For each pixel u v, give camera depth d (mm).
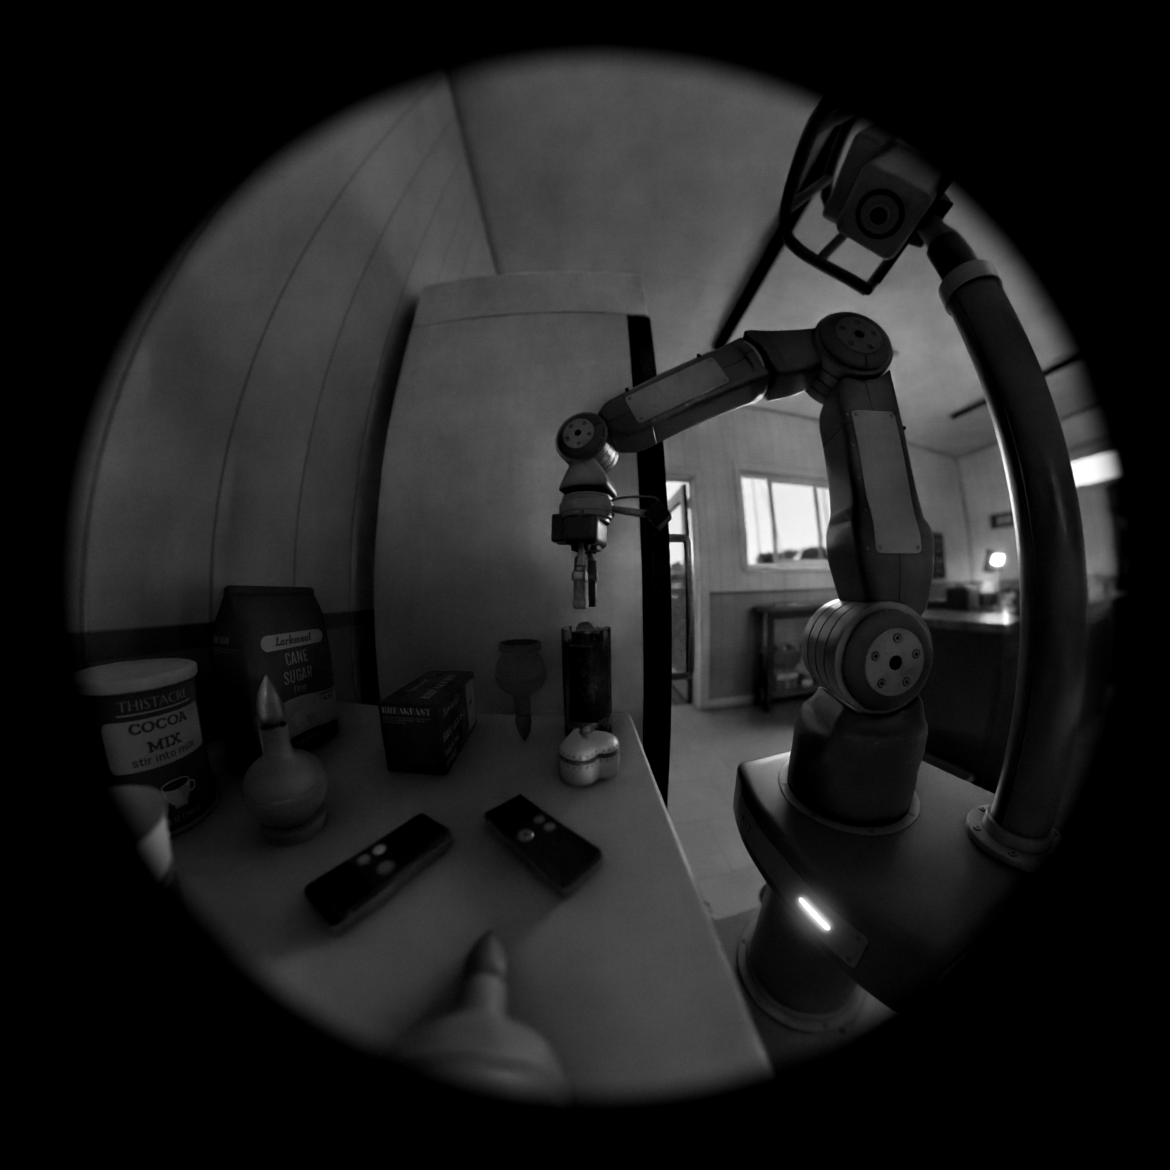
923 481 2619
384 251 425
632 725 372
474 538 524
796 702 2252
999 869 90
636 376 568
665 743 524
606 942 98
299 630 252
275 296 239
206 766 128
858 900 123
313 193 216
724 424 2481
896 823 177
